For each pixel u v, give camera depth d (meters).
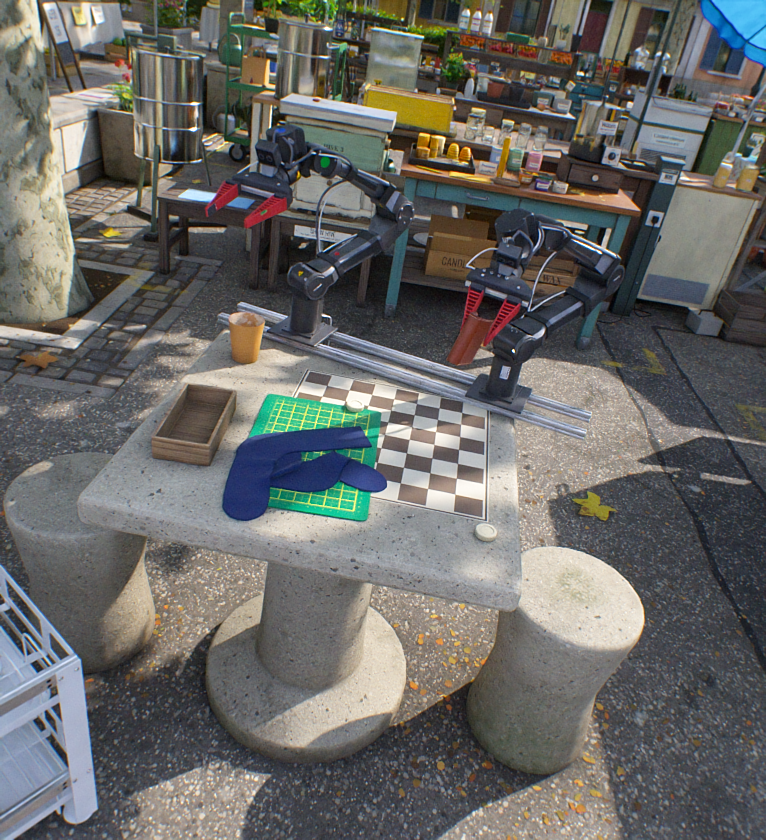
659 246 4.338
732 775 1.695
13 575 1.877
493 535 1.147
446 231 3.955
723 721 1.829
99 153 5.139
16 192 2.879
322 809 1.472
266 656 1.615
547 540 2.359
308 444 1.299
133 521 1.094
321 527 1.115
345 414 1.417
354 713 1.603
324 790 1.507
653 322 4.380
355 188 3.590
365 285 3.780
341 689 1.629
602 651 1.396
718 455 3.047
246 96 7.281
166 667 1.707
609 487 2.696
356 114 3.403
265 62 6.094
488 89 6.034
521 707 1.557
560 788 1.596
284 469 1.186
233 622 1.780
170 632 1.798
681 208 4.214
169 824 1.399
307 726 1.558
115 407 2.639
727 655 2.033
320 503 1.162
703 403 3.476
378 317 3.768
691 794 1.635
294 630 1.520
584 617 1.456
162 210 3.637
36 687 1.108
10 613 1.771
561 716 1.542
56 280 3.148
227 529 1.085
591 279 1.574
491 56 6.159
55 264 3.125
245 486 1.164
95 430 2.494
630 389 3.484
